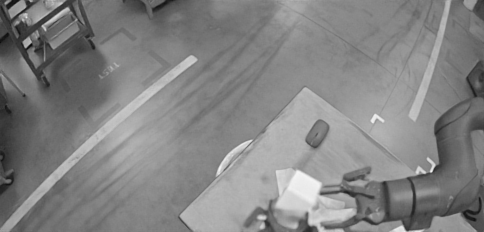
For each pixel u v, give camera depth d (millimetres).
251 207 815
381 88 1980
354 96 1934
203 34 2259
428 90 1987
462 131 390
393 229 756
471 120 385
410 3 2718
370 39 2281
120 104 1897
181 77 2016
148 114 1852
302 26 2329
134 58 2130
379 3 2630
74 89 1980
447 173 388
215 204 820
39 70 1828
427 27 2481
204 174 1635
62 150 1701
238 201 825
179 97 1923
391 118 1835
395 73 2071
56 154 1684
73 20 2020
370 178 466
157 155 1696
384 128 1791
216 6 2470
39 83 2030
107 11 2504
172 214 1507
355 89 1968
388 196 412
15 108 1896
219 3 2496
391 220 413
